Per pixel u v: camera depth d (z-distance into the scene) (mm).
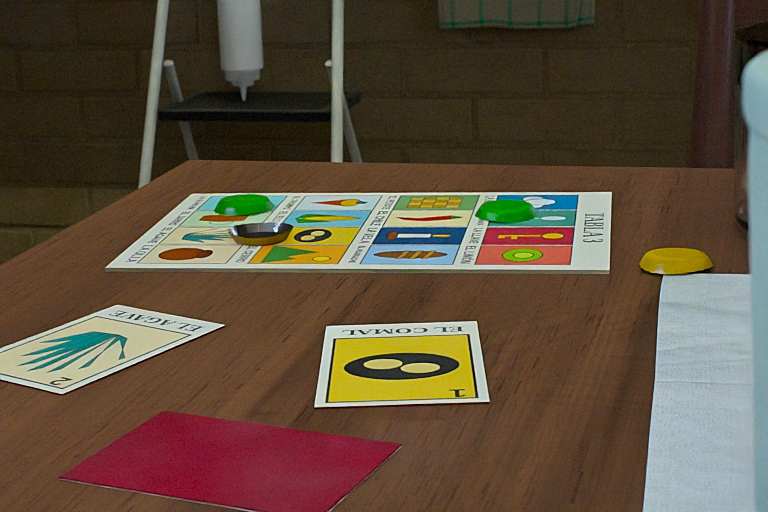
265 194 839
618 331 593
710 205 783
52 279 696
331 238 741
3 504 458
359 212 790
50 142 3487
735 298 625
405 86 3238
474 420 509
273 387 547
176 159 3415
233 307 643
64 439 507
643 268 676
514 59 3161
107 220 803
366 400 529
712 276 657
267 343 596
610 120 3144
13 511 453
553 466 470
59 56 3420
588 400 523
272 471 472
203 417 519
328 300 648
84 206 3506
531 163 3210
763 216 225
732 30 1261
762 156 224
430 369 557
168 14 3328
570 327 600
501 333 596
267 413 523
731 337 578
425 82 3222
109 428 515
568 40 3122
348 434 501
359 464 475
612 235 733
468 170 887
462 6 3075
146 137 2958
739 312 607
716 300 624
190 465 479
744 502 437
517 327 603
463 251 708
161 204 834
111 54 3387
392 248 718
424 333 597
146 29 3350
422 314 624
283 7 3256
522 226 749
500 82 3181
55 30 3406
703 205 784
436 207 794
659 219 759
